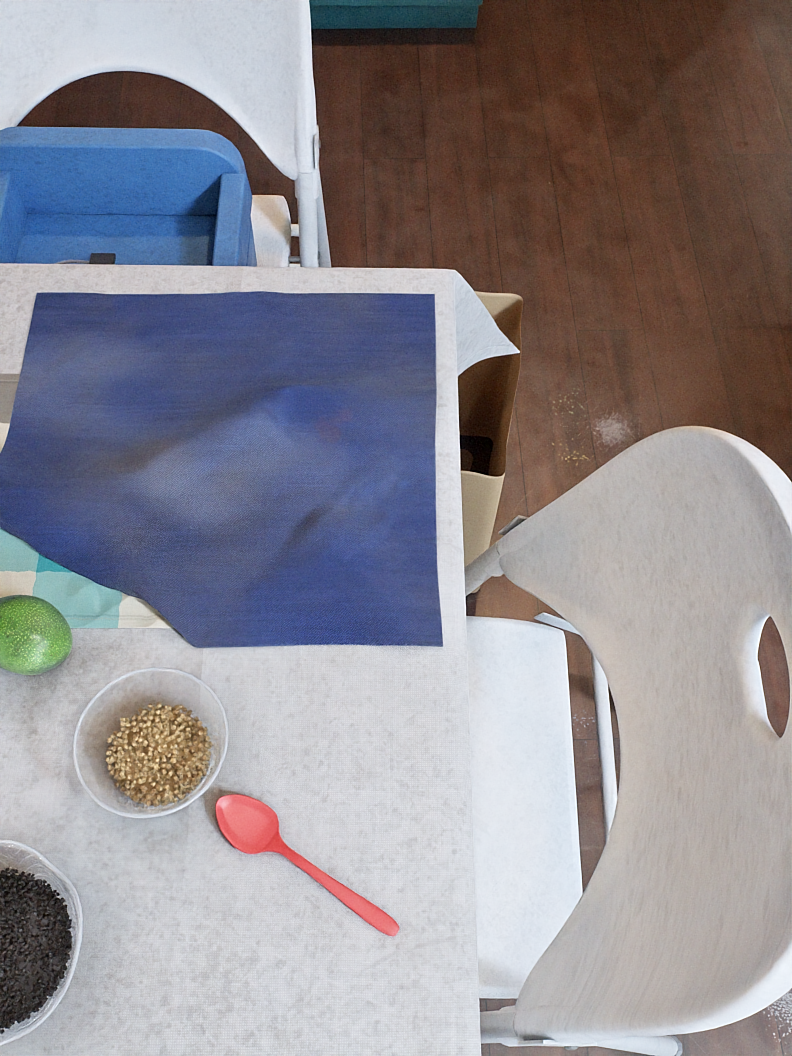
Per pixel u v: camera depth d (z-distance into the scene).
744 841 0.717
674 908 0.758
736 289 1.932
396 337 0.925
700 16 2.309
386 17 2.246
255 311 0.934
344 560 0.806
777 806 0.697
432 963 0.680
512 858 1.021
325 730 0.754
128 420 0.876
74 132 1.207
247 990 0.671
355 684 0.771
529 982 0.855
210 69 1.264
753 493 0.770
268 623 0.790
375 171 2.061
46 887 0.672
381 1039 0.659
